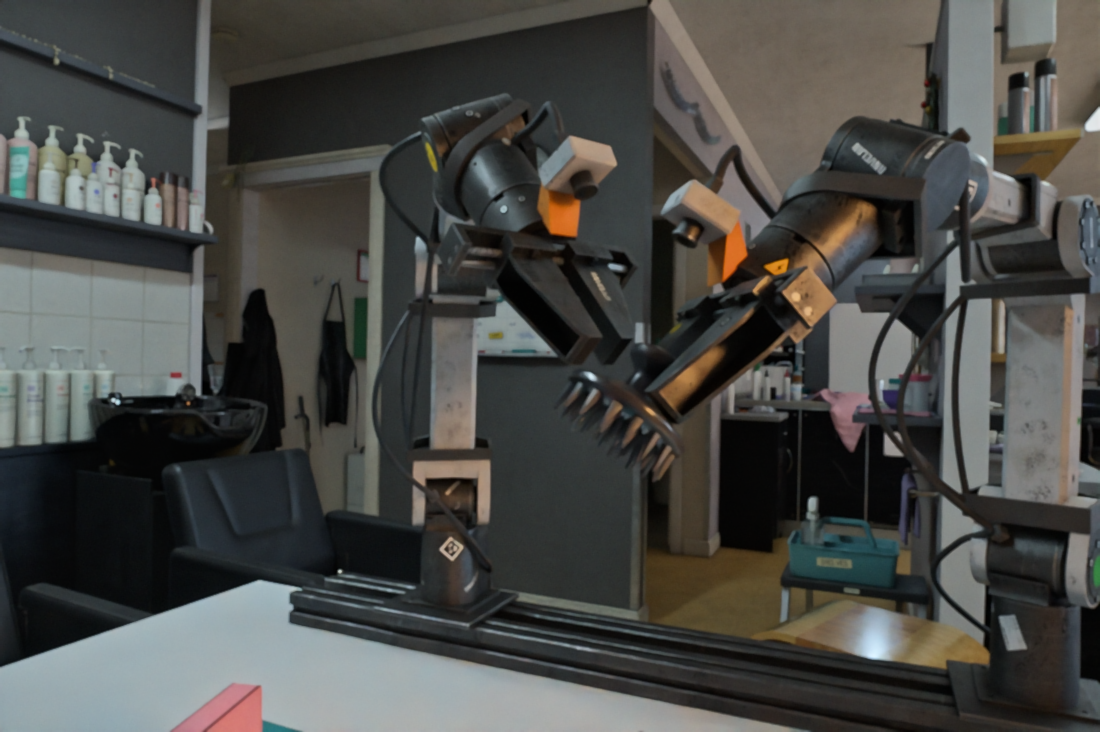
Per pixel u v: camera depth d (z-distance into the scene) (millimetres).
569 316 441
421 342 786
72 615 1508
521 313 459
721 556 4356
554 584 3245
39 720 664
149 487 2194
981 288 649
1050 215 584
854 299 7352
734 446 4560
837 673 730
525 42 3329
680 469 4406
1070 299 623
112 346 2613
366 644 869
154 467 2211
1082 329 643
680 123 3607
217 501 2125
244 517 2193
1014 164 1958
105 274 2584
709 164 4214
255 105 4012
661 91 3295
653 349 422
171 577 1952
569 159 453
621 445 402
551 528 3253
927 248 2689
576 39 3225
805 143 5136
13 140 2242
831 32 3423
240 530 2167
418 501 861
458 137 541
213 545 2060
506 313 3343
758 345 404
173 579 1948
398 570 2358
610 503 3140
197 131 2909
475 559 887
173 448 2190
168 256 2803
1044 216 575
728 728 681
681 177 4434
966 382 1838
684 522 4407
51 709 686
